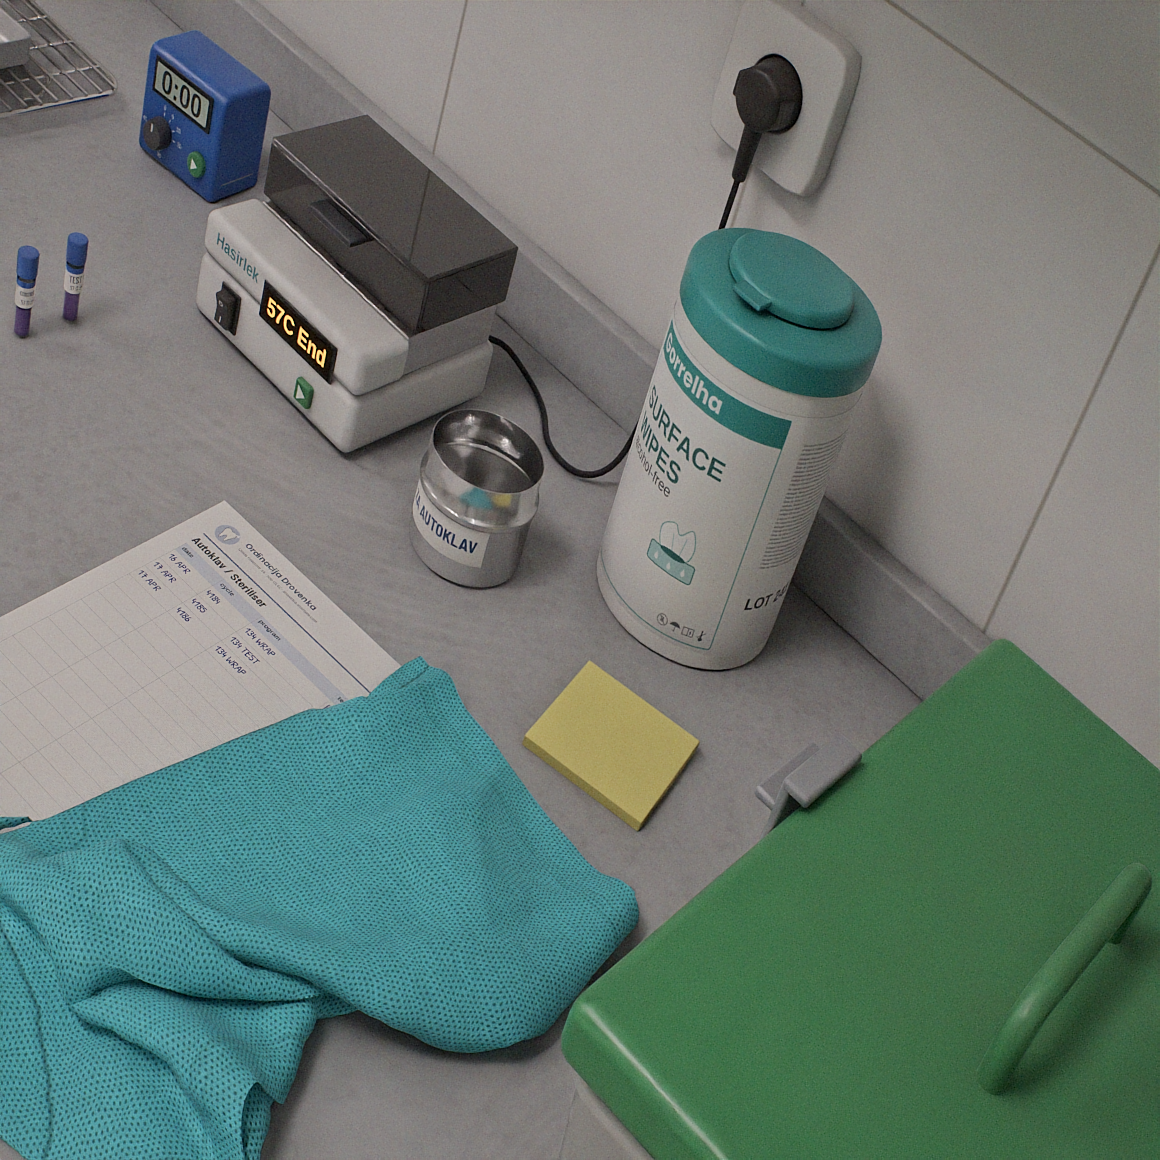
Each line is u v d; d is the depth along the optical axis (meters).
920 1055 0.658
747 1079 0.624
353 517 1.036
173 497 0.998
